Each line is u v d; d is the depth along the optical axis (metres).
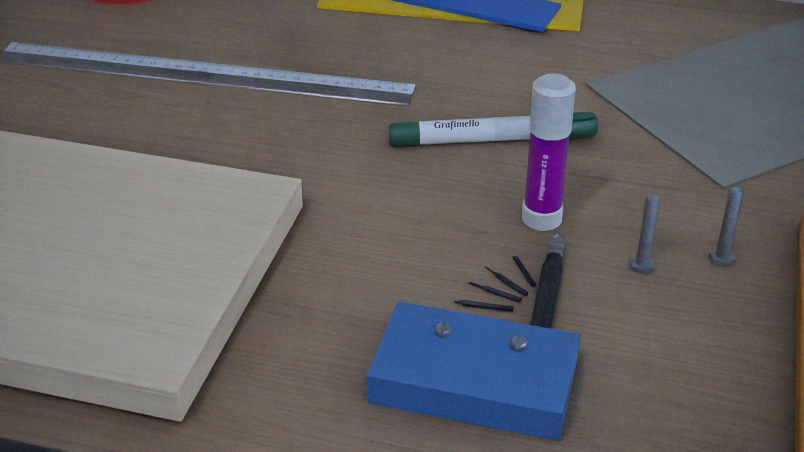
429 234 0.736
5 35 0.931
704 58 0.907
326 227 0.741
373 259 0.716
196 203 0.719
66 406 0.620
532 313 0.679
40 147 0.765
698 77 0.884
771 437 0.606
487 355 0.623
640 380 0.637
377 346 0.657
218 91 0.867
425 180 0.781
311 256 0.718
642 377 0.639
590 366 0.646
